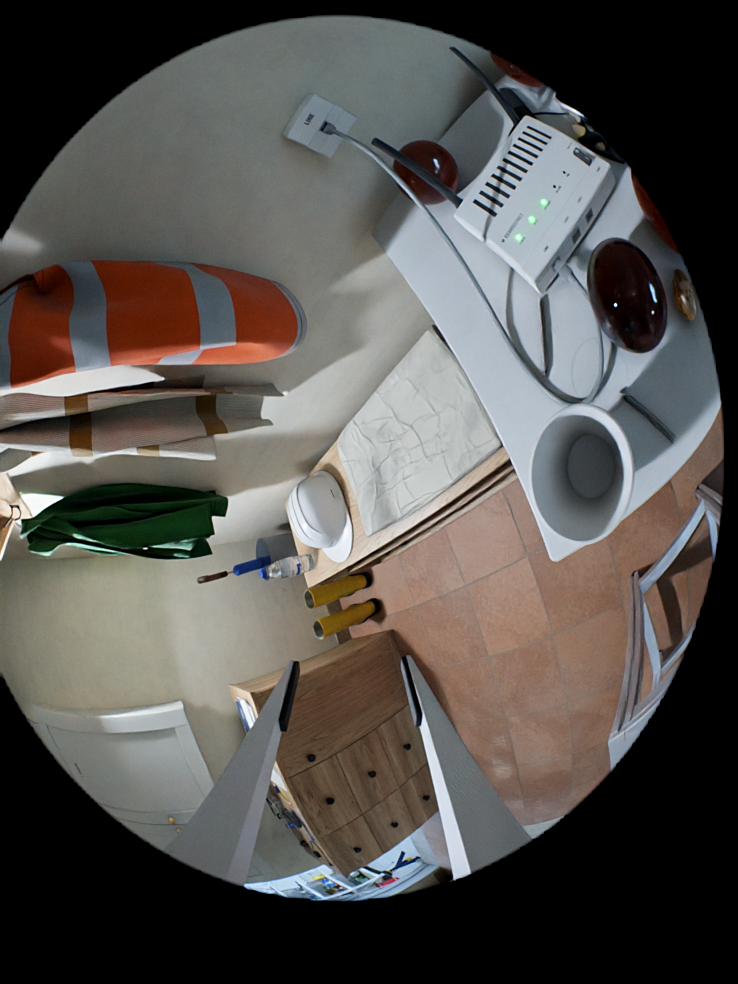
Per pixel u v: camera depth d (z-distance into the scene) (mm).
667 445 141
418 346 658
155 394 469
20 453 370
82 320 228
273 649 1434
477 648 1039
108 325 251
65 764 302
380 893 550
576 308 212
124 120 137
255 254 428
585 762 464
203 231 356
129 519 791
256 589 1553
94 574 1078
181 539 835
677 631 316
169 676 1075
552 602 807
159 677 1043
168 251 355
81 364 255
